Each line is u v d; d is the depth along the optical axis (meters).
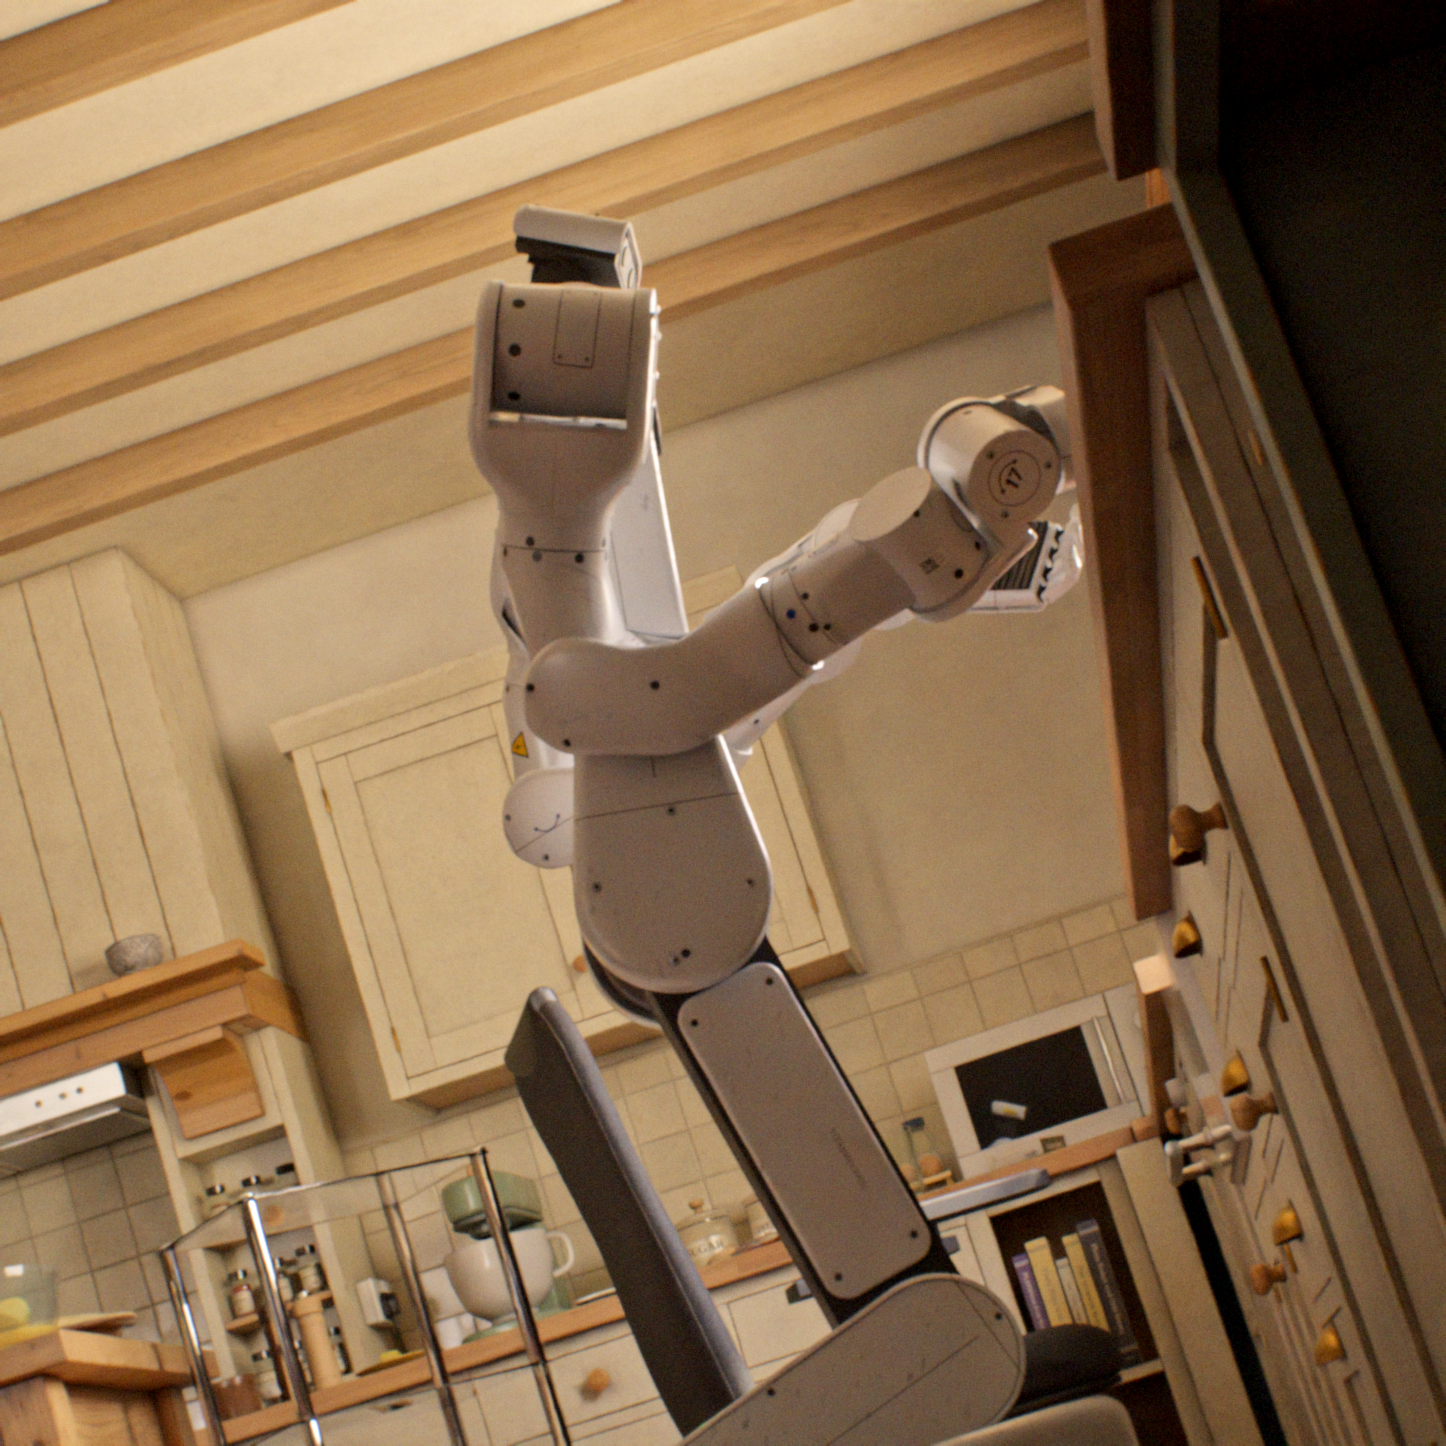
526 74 5.126
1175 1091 4.572
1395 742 1.460
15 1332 4.409
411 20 4.989
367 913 6.551
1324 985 2.153
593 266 2.876
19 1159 6.705
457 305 6.057
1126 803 3.004
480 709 6.609
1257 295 1.512
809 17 5.385
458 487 6.955
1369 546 1.502
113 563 6.659
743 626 2.595
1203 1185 5.820
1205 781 2.483
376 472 6.728
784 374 6.911
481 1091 6.735
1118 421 1.938
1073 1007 6.243
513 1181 6.440
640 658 2.598
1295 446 1.494
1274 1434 6.431
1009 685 6.816
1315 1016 2.304
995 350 6.971
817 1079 2.685
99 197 5.178
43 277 5.211
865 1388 2.583
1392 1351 2.630
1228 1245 5.793
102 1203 6.827
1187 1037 3.847
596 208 5.611
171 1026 6.420
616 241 2.857
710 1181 6.672
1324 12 1.475
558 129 5.496
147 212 5.162
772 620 2.590
